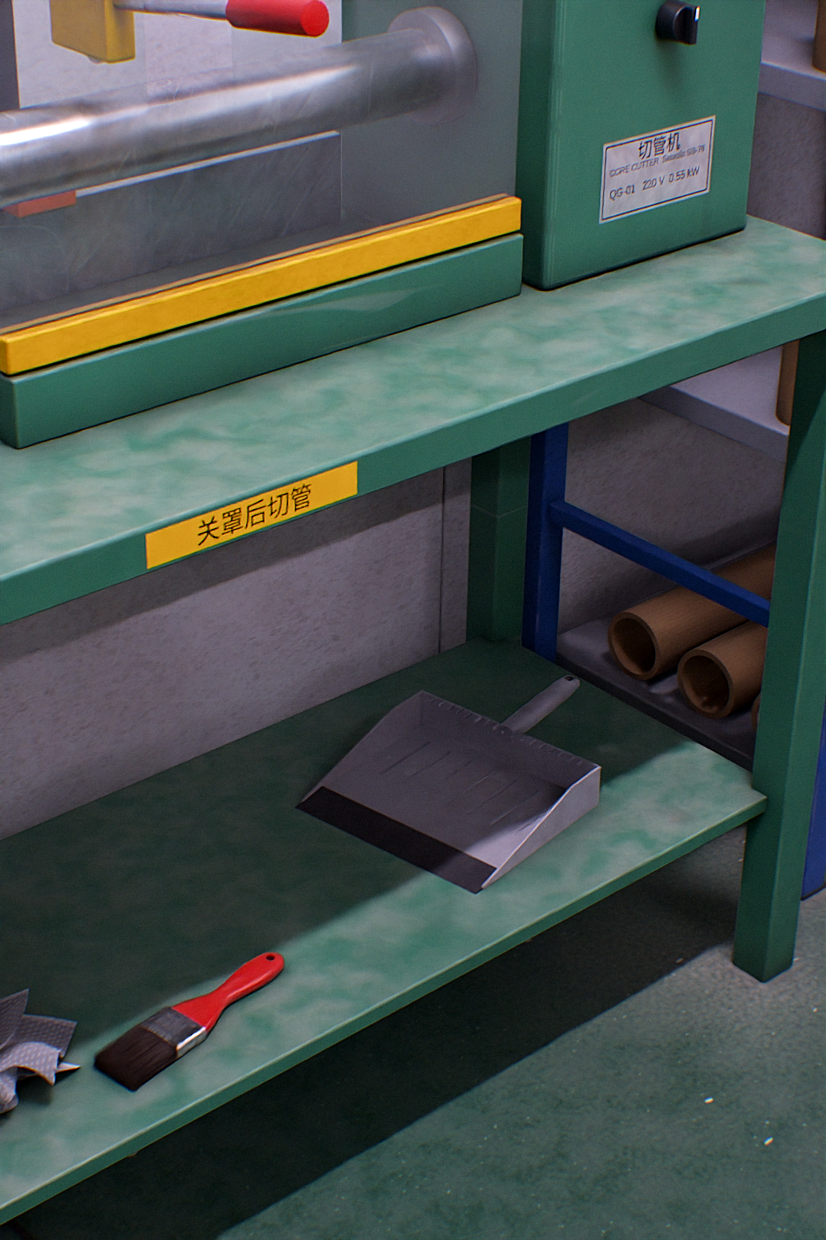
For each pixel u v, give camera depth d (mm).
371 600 2734
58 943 2175
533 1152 2278
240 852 2314
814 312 2076
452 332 1972
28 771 2467
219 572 2546
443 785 2424
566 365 1911
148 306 1778
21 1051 1959
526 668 2655
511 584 2687
